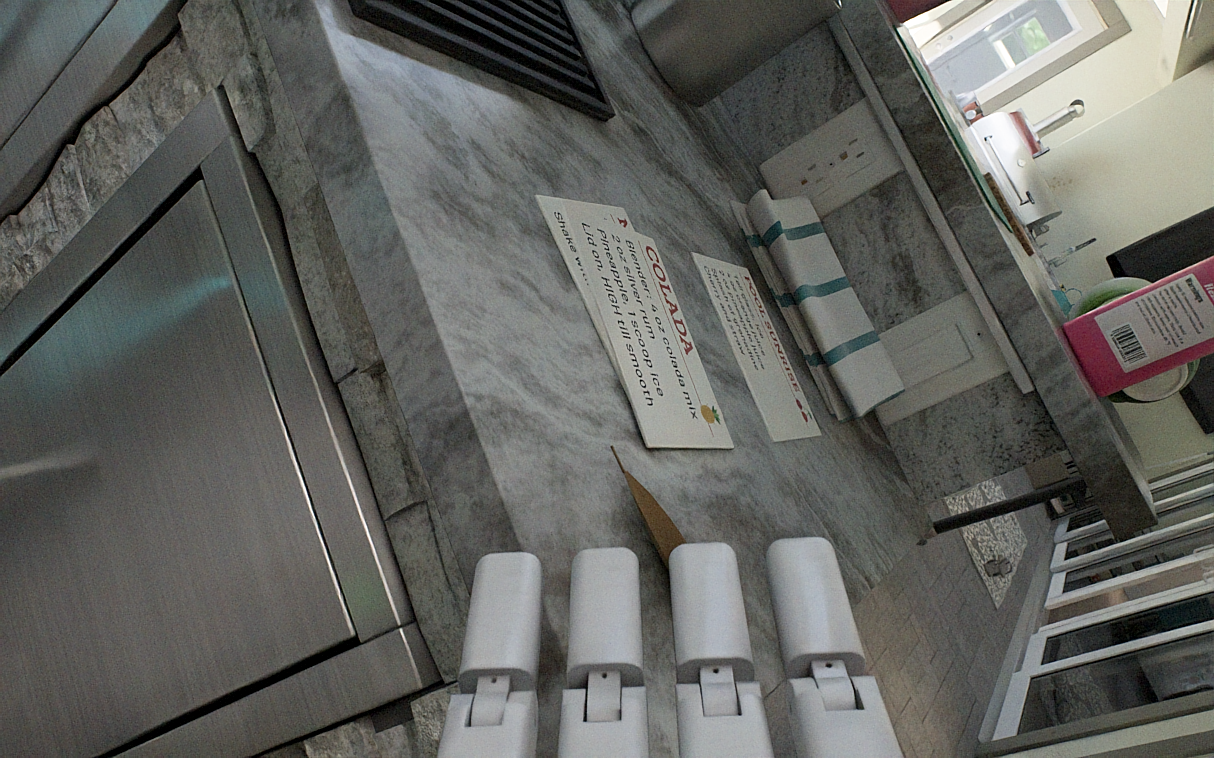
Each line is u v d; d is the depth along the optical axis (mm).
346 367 372
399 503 354
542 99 460
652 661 315
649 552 346
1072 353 720
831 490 550
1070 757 2997
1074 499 7449
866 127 710
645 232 492
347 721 386
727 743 136
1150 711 3040
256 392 391
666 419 402
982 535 5091
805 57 740
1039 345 647
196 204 410
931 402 690
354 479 364
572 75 486
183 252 416
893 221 706
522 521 292
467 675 156
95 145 460
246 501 397
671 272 497
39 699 498
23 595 504
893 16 862
